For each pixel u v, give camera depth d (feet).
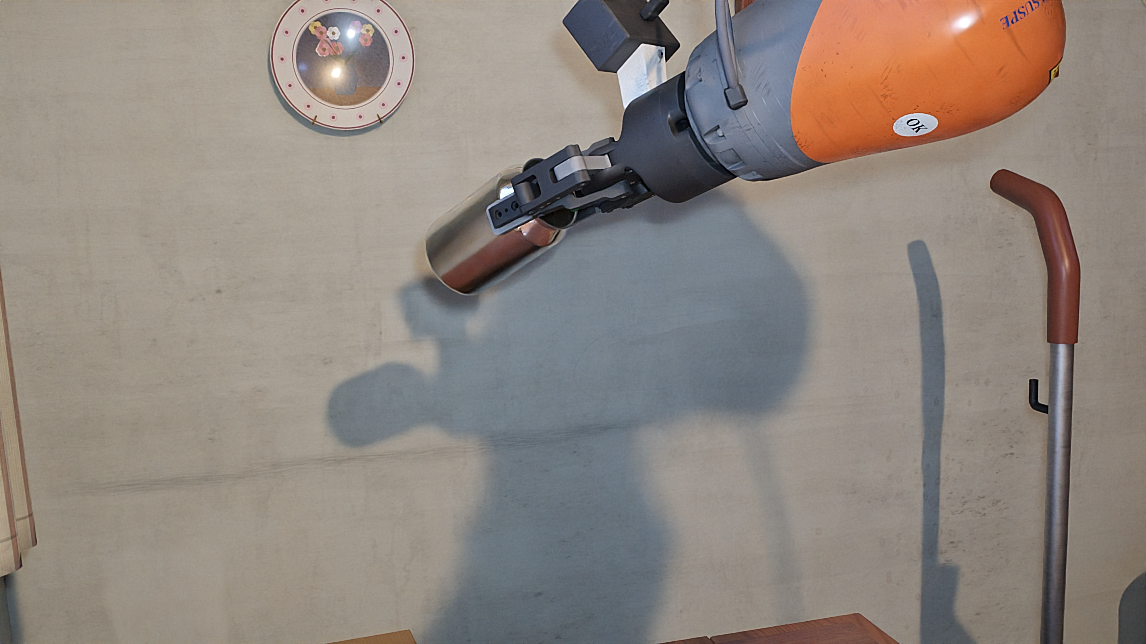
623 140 2.156
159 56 3.934
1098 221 5.140
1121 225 5.180
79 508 4.060
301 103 4.030
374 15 4.073
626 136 2.152
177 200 4.016
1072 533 5.339
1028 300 5.088
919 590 5.132
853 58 1.767
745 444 4.781
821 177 4.714
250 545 4.253
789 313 4.756
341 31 4.060
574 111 4.381
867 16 1.735
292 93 4.017
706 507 4.769
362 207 4.203
